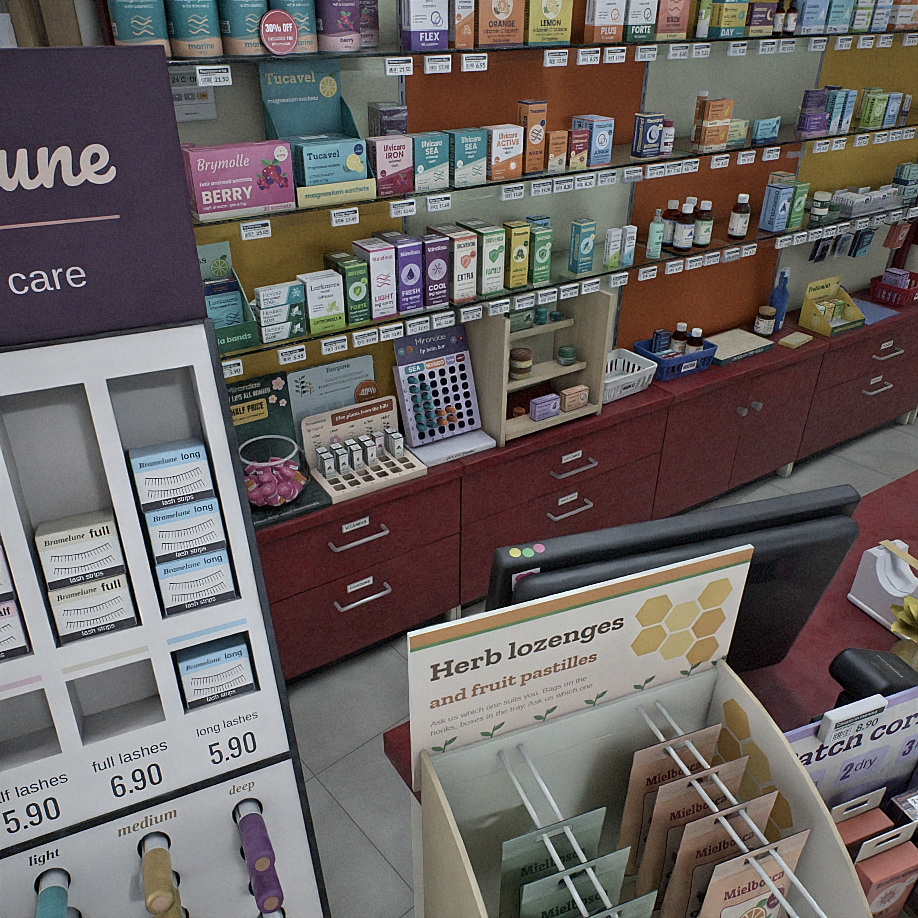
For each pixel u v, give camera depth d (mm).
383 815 2054
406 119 1905
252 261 2020
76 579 505
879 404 3595
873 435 3786
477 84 2146
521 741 665
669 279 2902
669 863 669
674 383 2791
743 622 961
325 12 1654
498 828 715
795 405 3203
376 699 2383
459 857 571
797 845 601
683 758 681
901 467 3539
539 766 692
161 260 480
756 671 1129
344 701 2376
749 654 1025
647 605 646
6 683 497
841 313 3304
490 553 2573
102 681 561
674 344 2899
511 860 598
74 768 523
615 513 2853
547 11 1905
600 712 685
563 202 2481
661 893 688
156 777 545
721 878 581
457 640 586
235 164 1668
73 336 480
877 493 1523
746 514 880
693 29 2291
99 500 538
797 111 2763
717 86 2619
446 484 2329
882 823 773
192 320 501
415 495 2281
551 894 573
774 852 585
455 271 2089
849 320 3297
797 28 2400
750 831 634
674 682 709
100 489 537
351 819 2044
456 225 2185
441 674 598
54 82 417
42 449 519
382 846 1981
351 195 1838
